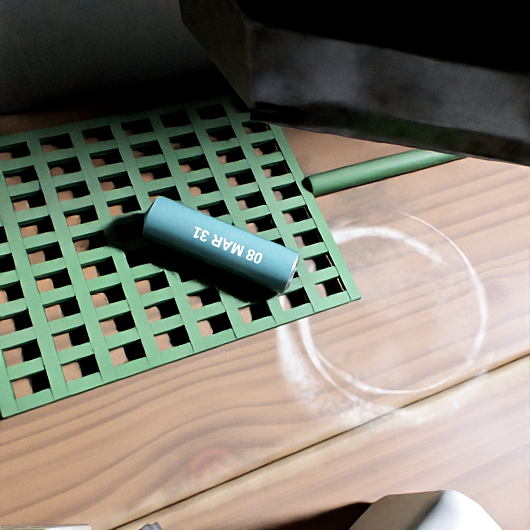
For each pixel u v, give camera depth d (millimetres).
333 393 168
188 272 173
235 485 153
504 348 185
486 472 168
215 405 159
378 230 192
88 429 150
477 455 170
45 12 155
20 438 146
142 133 182
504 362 184
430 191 203
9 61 165
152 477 149
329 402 166
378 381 172
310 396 166
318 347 172
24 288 156
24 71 170
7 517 139
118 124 181
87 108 187
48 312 160
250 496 152
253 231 183
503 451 172
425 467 165
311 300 172
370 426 167
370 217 194
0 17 151
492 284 194
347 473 160
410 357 177
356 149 204
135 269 164
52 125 182
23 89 176
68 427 149
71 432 149
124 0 161
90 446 149
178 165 180
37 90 179
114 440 151
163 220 156
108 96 191
